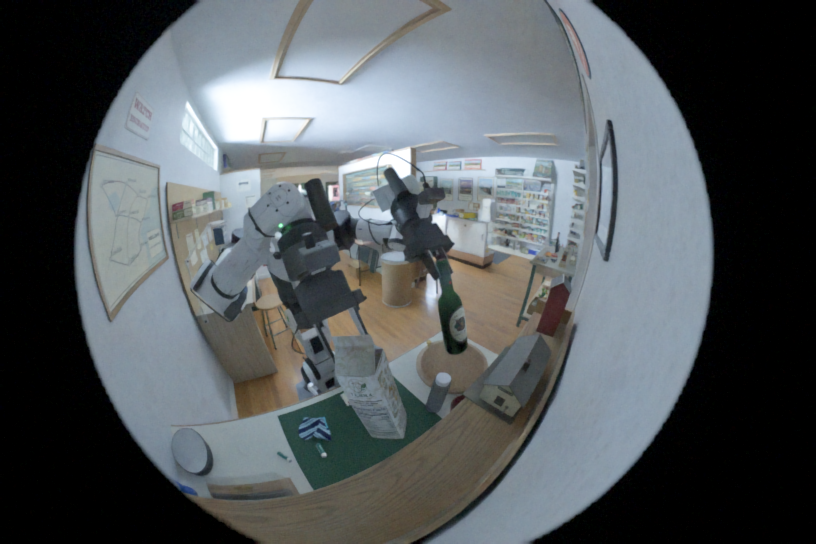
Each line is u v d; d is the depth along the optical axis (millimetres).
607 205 274
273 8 275
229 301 299
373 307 2666
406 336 2096
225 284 275
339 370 271
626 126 83
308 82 1281
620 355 71
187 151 949
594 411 62
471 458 185
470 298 2819
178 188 841
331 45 804
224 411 737
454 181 6320
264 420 407
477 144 3792
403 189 442
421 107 2105
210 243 1739
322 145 3941
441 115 2341
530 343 338
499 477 133
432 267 407
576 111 1138
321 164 6110
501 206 4950
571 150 2478
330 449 365
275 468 249
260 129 2151
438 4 415
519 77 1013
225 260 279
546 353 318
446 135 3367
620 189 167
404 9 491
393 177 463
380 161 3115
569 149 2470
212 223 1231
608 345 108
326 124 2595
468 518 58
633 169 96
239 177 2716
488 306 2576
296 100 1600
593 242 515
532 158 4074
